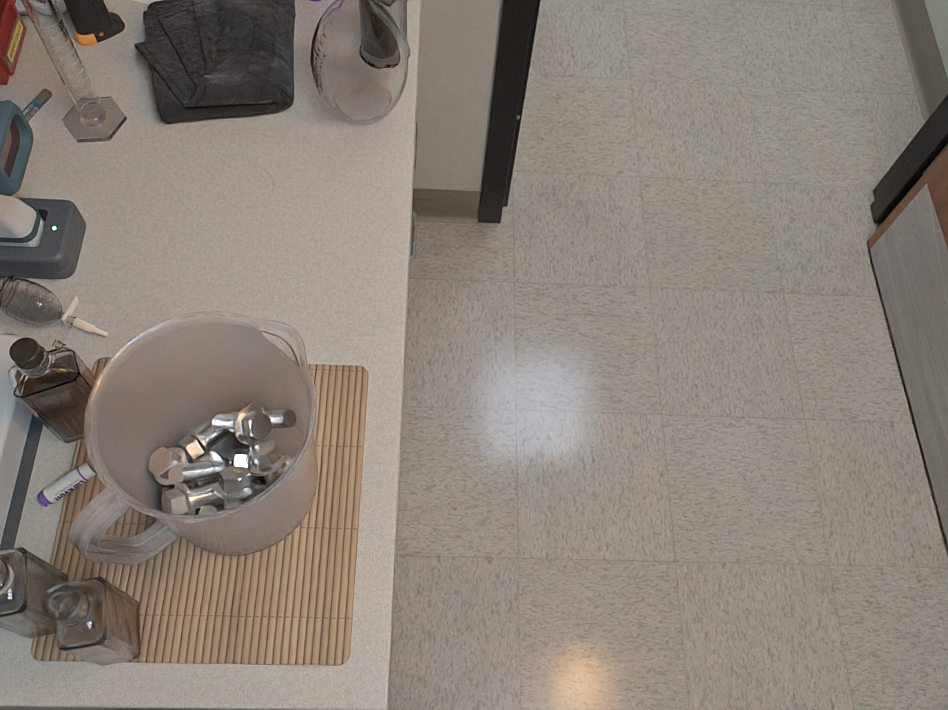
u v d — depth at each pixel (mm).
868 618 1647
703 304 1924
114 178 888
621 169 2073
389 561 738
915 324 1815
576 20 2276
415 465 1720
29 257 802
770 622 1631
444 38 1505
